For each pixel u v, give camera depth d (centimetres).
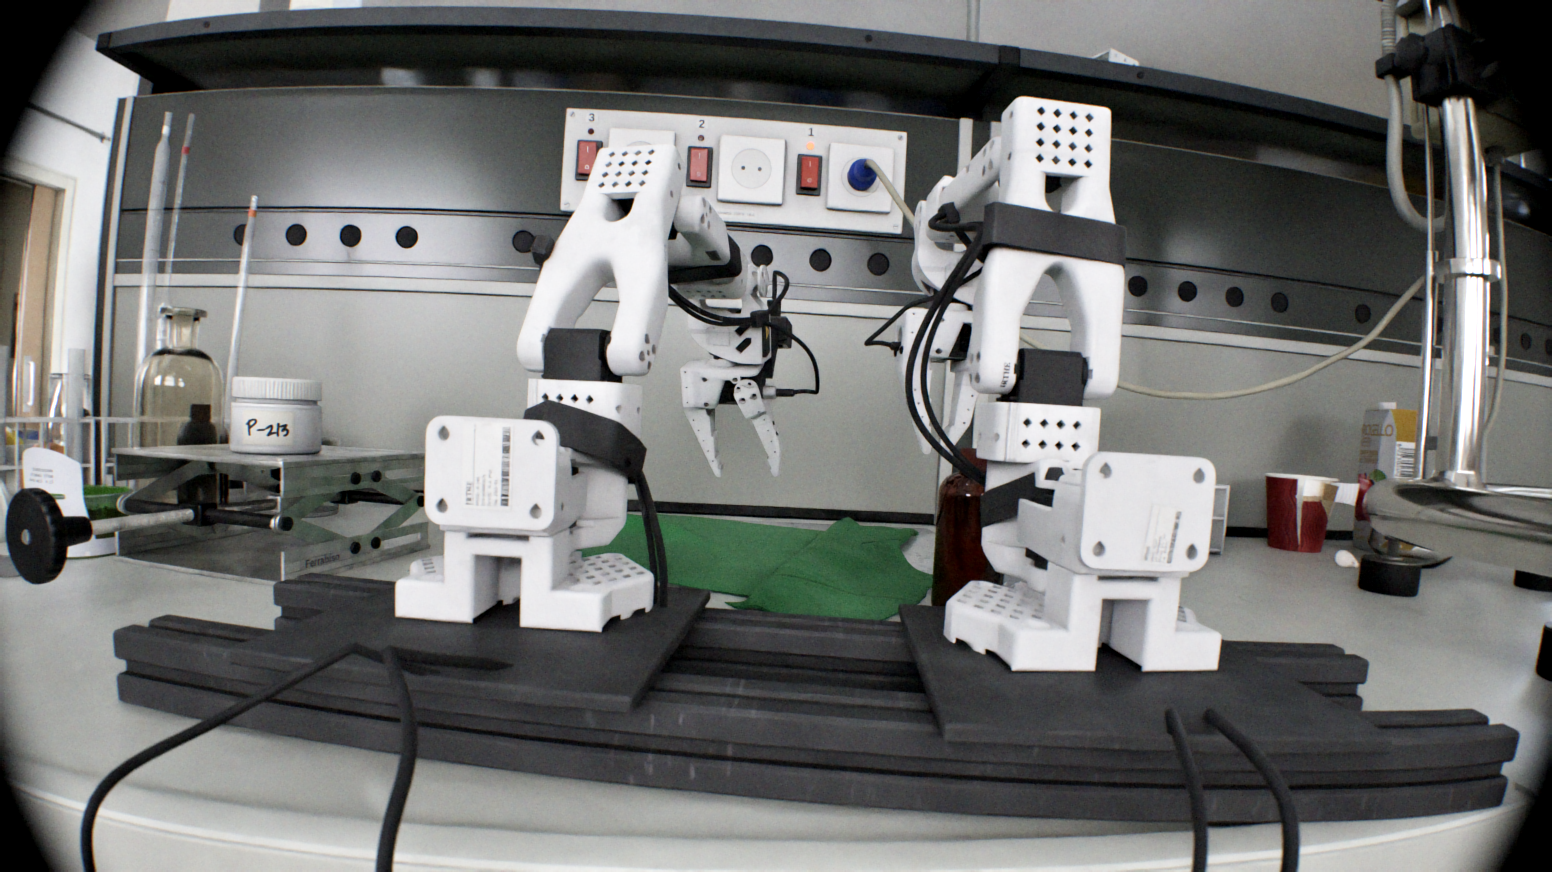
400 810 16.3
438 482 27.2
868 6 327.2
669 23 80.2
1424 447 69.8
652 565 34.7
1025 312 95.0
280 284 88.4
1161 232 95.5
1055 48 350.4
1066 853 20.7
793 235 92.4
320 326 89.6
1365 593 61.6
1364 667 30.4
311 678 24.3
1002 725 21.4
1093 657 26.5
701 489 94.1
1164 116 94.9
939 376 95.1
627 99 89.9
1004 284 33.4
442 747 24.0
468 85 97.8
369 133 88.1
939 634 30.9
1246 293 96.8
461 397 91.3
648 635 28.5
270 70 90.6
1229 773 22.5
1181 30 318.3
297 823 19.4
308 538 48.4
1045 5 312.6
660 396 92.9
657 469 93.5
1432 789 21.4
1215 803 22.0
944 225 36.4
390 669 20.4
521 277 90.6
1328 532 100.7
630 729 23.4
